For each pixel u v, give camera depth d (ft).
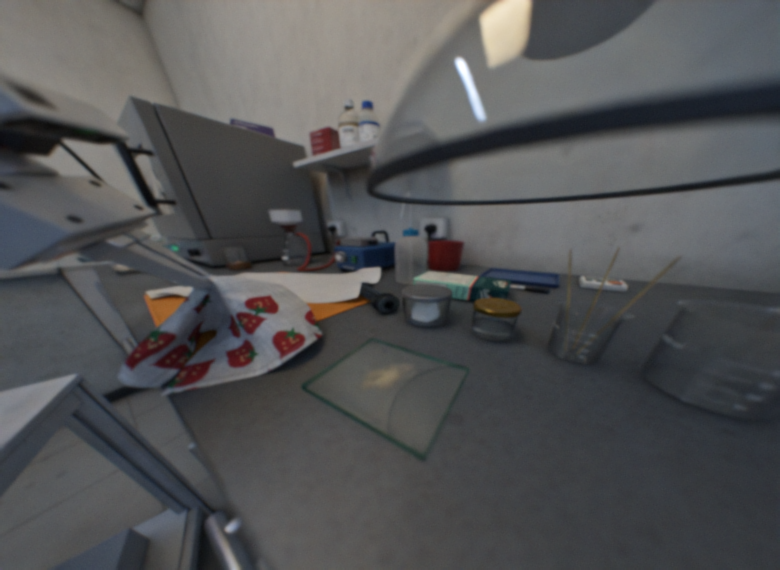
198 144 2.056
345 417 0.535
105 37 3.813
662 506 0.360
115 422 1.399
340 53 2.301
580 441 0.468
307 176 2.968
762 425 0.498
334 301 1.300
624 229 1.649
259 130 2.539
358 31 2.120
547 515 0.351
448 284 1.317
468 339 0.885
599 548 0.315
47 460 2.658
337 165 2.661
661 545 0.317
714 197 1.369
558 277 1.709
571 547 0.316
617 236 1.686
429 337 0.905
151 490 1.646
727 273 1.461
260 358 0.733
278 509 0.364
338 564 0.304
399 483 0.397
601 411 0.541
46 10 3.370
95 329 3.122
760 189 1.271
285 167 2.717
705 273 1.515
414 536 0.330
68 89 3.666
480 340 0.876
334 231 3.253
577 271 1.917
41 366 2.844
